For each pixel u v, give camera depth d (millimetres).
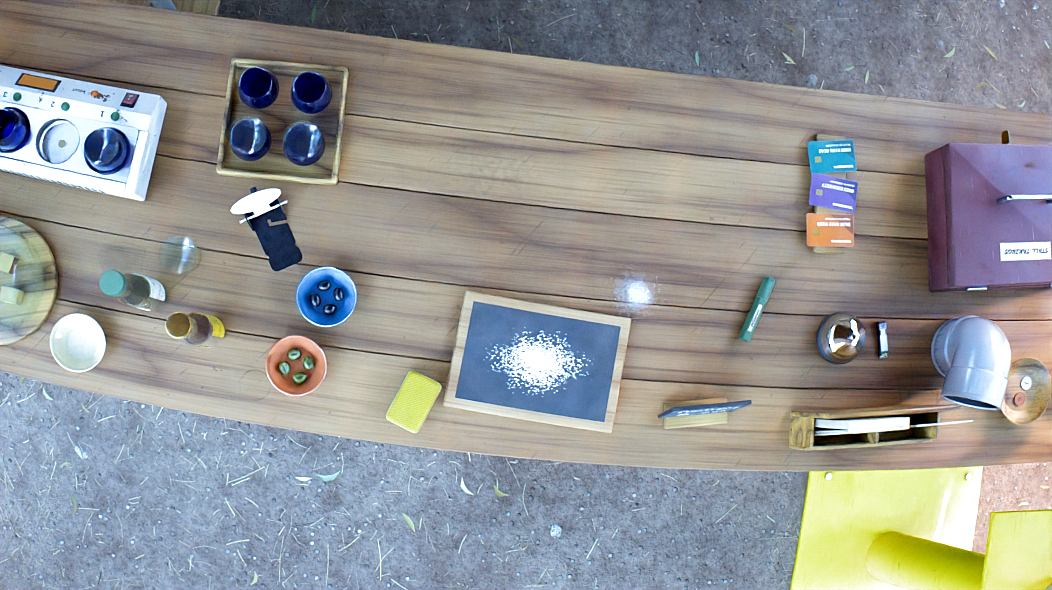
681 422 1398
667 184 1555
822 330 1451
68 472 2186
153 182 1540
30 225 1508
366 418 1419
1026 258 1419
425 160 1563
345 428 1413
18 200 1522
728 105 1604
